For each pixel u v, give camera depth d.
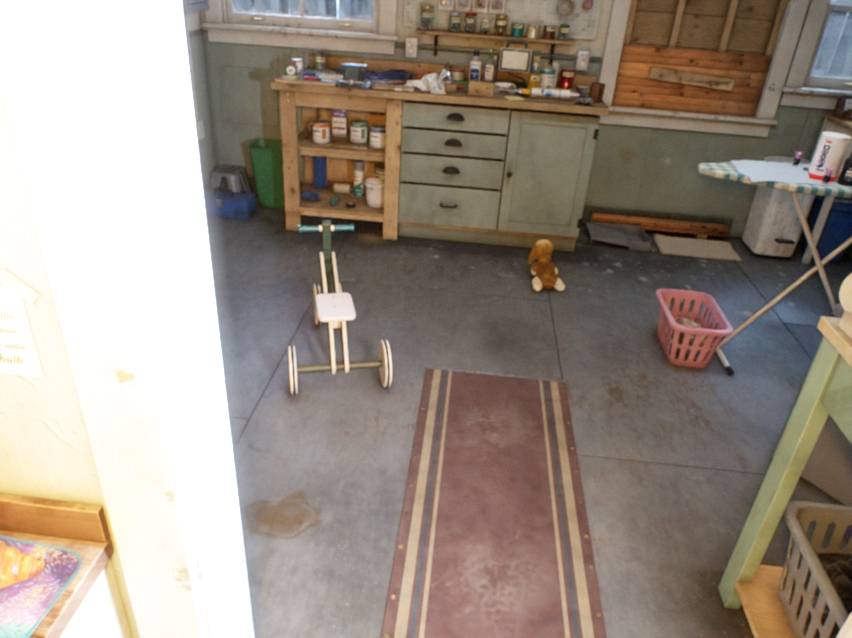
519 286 3.560
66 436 0.800
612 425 2.530
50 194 0.620
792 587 1.754
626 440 2.454
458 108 3.610
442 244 4.014
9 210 0.655
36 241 0.670
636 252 4.082
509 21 3.893
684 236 4.378
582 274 3.745
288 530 1.982
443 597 1.802
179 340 0.758
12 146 0.621
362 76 3.585
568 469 2.288
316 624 1.712
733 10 3.784
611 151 4.228
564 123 3.593
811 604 1.544
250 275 3.490
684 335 2.837
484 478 2.225
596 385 2.764
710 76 3.934
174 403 0.761
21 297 0.704
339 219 4.285
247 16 4.078
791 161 3.944
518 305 3.364
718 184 4.263
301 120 4.329
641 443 2.443
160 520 0.828
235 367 2.728
